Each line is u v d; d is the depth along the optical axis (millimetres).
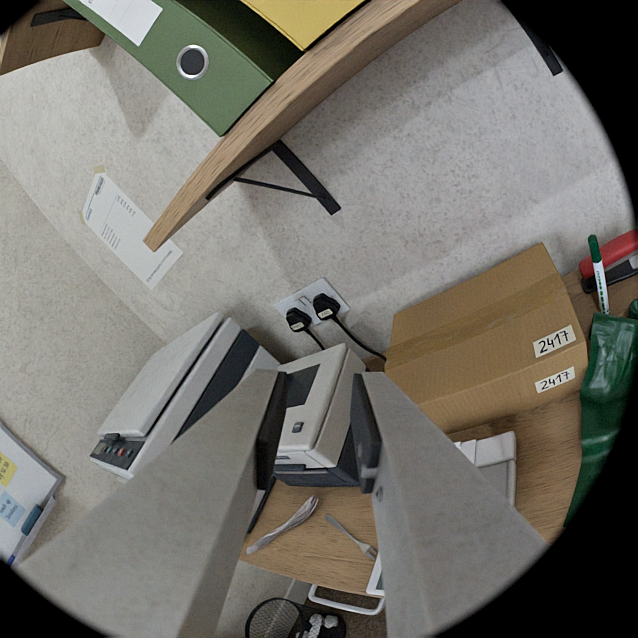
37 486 595
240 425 54
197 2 206
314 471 454
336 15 161
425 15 212
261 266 678
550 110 274
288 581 927
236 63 213
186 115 515
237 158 289
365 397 65
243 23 242
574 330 249
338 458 428
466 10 245
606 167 263
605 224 312
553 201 352
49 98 577
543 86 258
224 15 225
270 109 236
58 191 783
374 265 573
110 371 886
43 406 711
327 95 391
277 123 282
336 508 442
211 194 362
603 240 328
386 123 410
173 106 510
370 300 624
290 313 698
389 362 487
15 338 718
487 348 351
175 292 847
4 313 714
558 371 264
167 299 881
